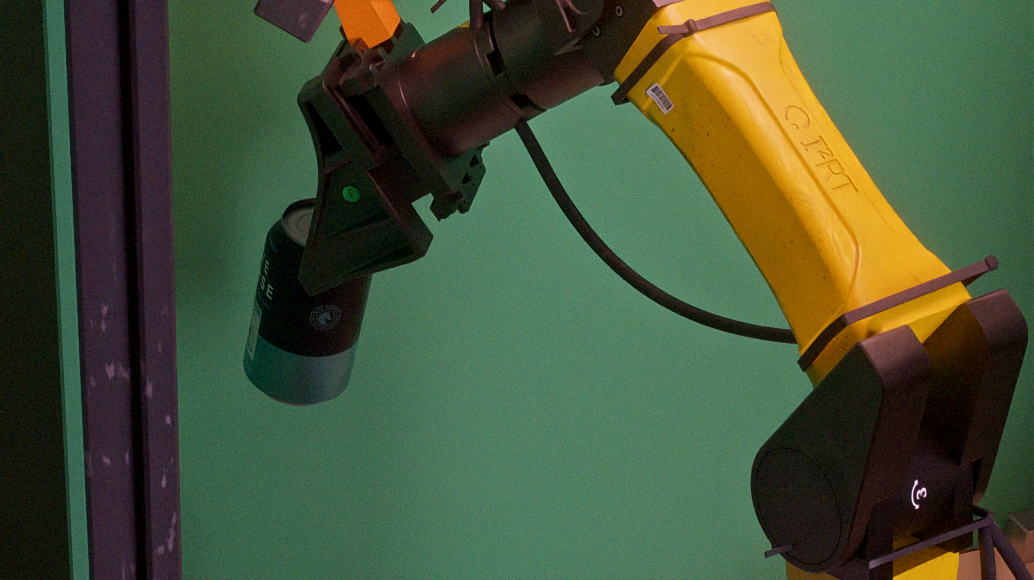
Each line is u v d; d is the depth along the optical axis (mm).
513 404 1587
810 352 1094
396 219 1241
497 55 1231
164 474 790
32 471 829
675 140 1151
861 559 1111
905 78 1594
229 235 1455
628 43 1148
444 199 1251
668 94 1143
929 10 1578
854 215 1102
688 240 1584
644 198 1557
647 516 1670
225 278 1467
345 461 1557
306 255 1284
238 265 1466
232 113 1421
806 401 1095
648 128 1535
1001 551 1149
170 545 802
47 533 820
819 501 1106
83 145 730
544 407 1598
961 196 1654
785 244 1112
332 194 1262
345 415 1541
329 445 1547
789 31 1544
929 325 1101
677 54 1127
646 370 1616
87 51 717
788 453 1114
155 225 750
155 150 739
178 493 796
